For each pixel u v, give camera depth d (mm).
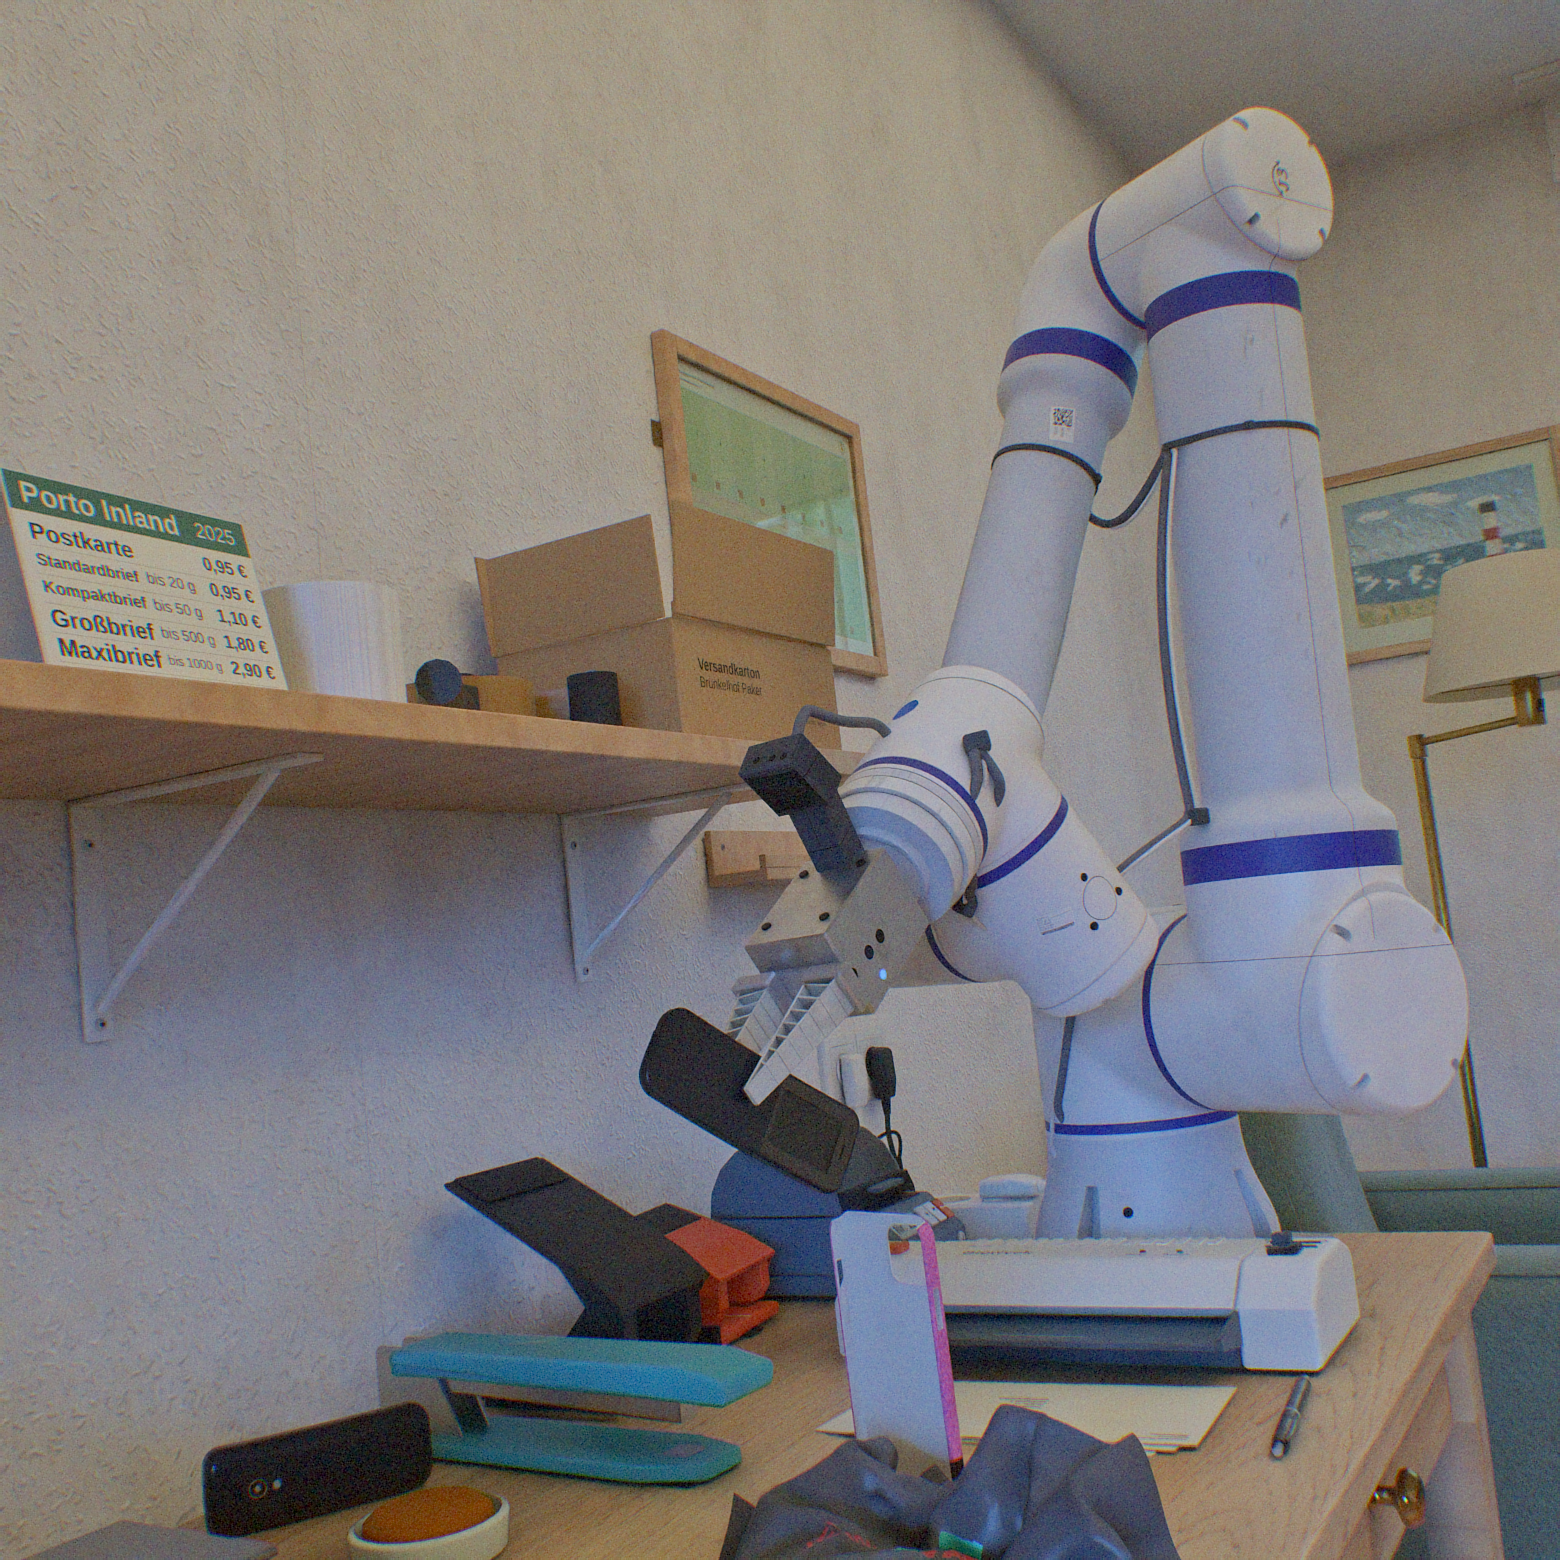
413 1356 1055
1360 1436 893
